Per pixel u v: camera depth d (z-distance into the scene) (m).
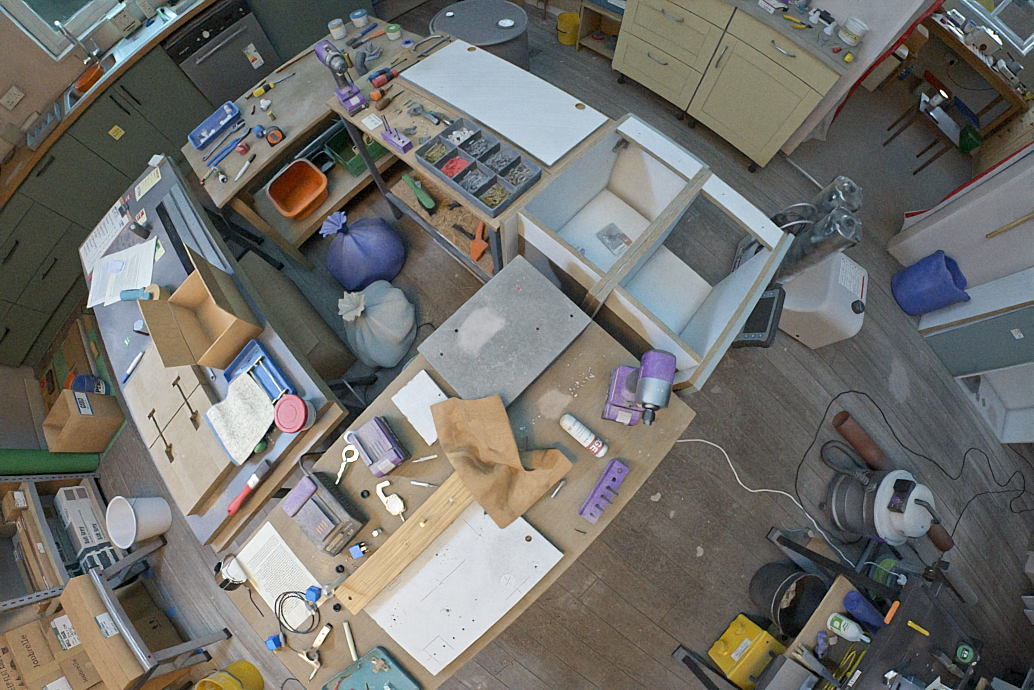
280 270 1.769
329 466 0.731
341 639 0.625
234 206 1.139
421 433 0.732
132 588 1.222
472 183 0.923
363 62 1.153
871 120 2.117
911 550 1.278
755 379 1.577
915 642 0.571
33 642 0.648
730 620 1.276
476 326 0.704
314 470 0.728
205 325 0.845
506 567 0.658
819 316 1.349
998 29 1.412
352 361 1.599
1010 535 1.204
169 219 0.950
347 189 1.597
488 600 0.639
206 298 0.864
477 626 0.624
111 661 0.734
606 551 1.395
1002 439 1.365
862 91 2.228
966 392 1.479
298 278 1.753
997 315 1.108
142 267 0.912
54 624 0.765
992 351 1.206
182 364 0.669
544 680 1.238
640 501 1.448
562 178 0.884
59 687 0.615
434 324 1.670
